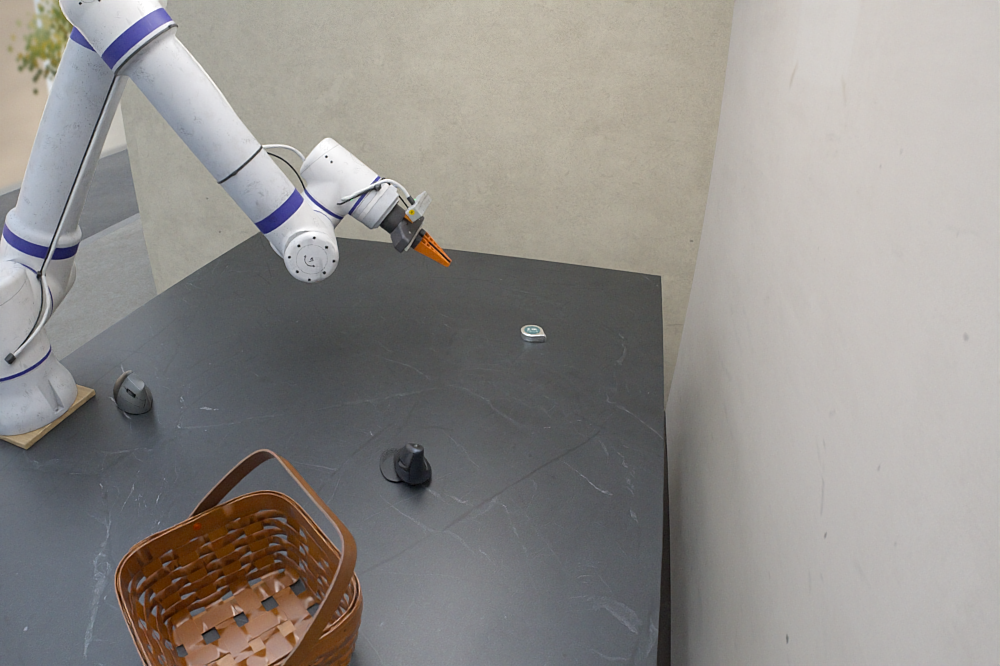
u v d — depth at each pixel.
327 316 1.368
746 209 1.340
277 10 1.922
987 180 0.408
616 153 1.929
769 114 1.173
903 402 0.527
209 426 0.990
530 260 1.698
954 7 0.449
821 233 0.824
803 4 0.938
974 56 0.422
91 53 0.839
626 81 1.808
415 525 0.819
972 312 0.422
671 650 1.401
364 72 1.976
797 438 0.826
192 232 2.469
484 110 1.957
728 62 1.680
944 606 0.389
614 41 1.755
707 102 1.778
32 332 0.900
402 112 2.020
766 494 0.926
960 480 0.407
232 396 1.073
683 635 1.309
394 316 1.376
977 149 0.423
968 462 0.400
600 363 1.218
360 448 0.963
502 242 2.177
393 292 1.489
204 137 0.865
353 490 0.875
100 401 1.031
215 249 2.483
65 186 0.932
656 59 1.752
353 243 1.789
